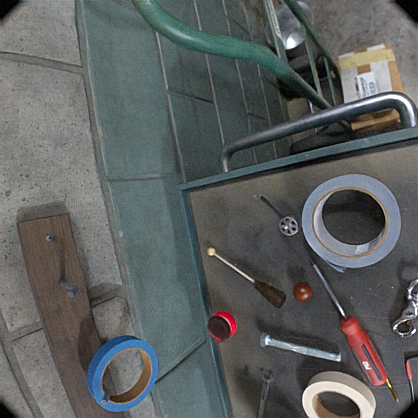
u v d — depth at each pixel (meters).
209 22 0.769
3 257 0.298
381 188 0.250
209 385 0.576
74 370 0.325
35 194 0.339
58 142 0.372
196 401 0.535
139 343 0.346
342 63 0.864
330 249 0.294
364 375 0.310
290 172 0.354
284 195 0.366
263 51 0.316
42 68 0.357
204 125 0.678
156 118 0.542
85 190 0.400
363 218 0.304
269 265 0.400
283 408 0.425
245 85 0.911
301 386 0.395
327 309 0.351
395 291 0.291
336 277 0.336
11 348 0.290
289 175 0.356
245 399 0.480
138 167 0.490
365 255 0.270
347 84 0.870
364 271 0.312
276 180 0.369
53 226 0.332
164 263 0.514
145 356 0.360
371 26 0.956
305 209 0.305
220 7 0.844
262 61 0.329
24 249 0.300
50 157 0.361
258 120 0.972
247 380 0.469
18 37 0.325
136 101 0.502
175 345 0.510
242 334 0.458
